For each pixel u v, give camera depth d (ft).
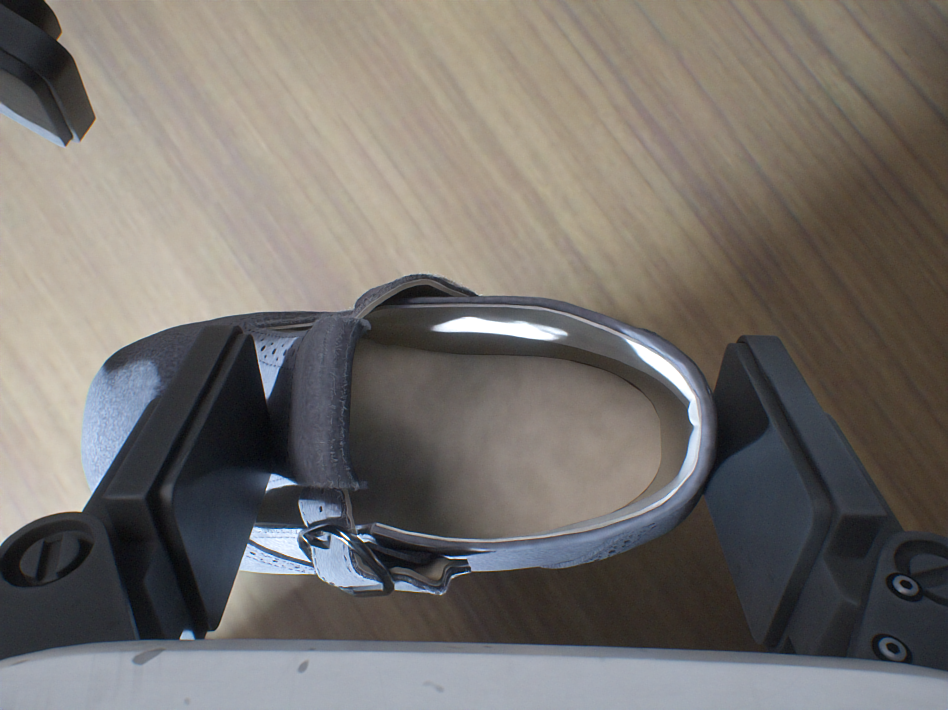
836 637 0.284
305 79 1.248
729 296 1.219
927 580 0.265
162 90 1.235
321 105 1.242
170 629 0.304
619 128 1.256
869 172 1.260
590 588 1.140
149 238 1.197
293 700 0.172
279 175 1.221
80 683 0.176
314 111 1.240
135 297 1.182
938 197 1.258
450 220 1.220
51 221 1.195
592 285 1.213
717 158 1.254
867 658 0.234
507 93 1.258
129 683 0.176
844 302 1.224
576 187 1.237
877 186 1.257
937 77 1.291
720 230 1.235
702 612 1.141
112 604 0.248
